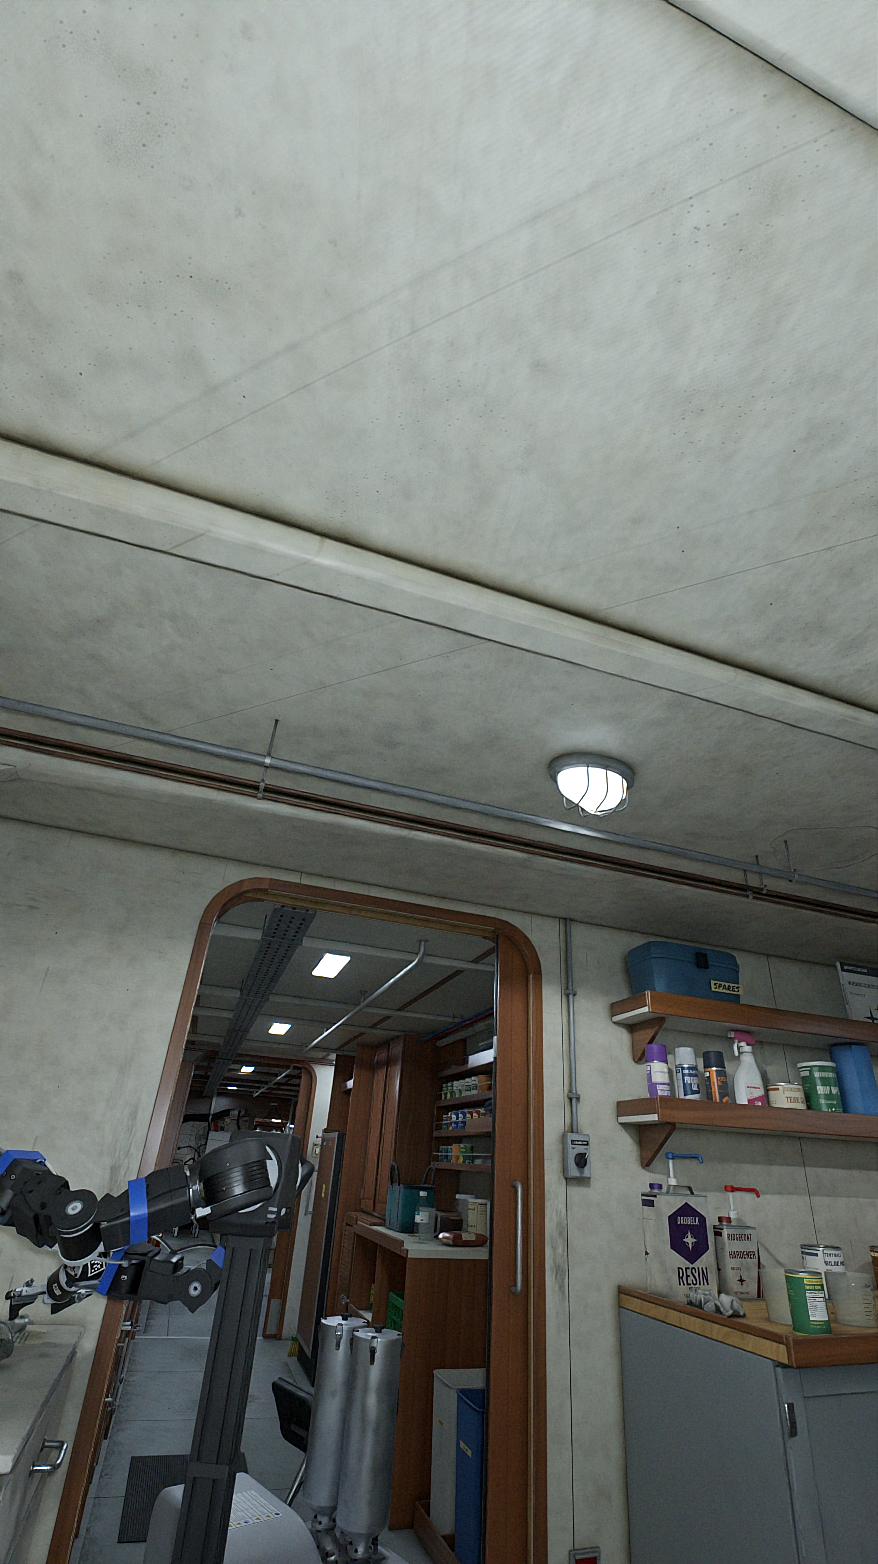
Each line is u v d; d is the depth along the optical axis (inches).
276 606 40.53
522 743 52.01
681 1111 71.21
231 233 23.93
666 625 40.05
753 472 31.03
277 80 20.27
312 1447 77.74
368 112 20.85
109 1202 36.67
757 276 24.16
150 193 22.97
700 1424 54.48
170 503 32.79
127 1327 70.46
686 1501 53.88
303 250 24.30
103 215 23.59
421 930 94.80
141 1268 46.80
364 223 23.48
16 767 54.51
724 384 27.63
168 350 27.68
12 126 21.46
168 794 57.90
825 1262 69.59
